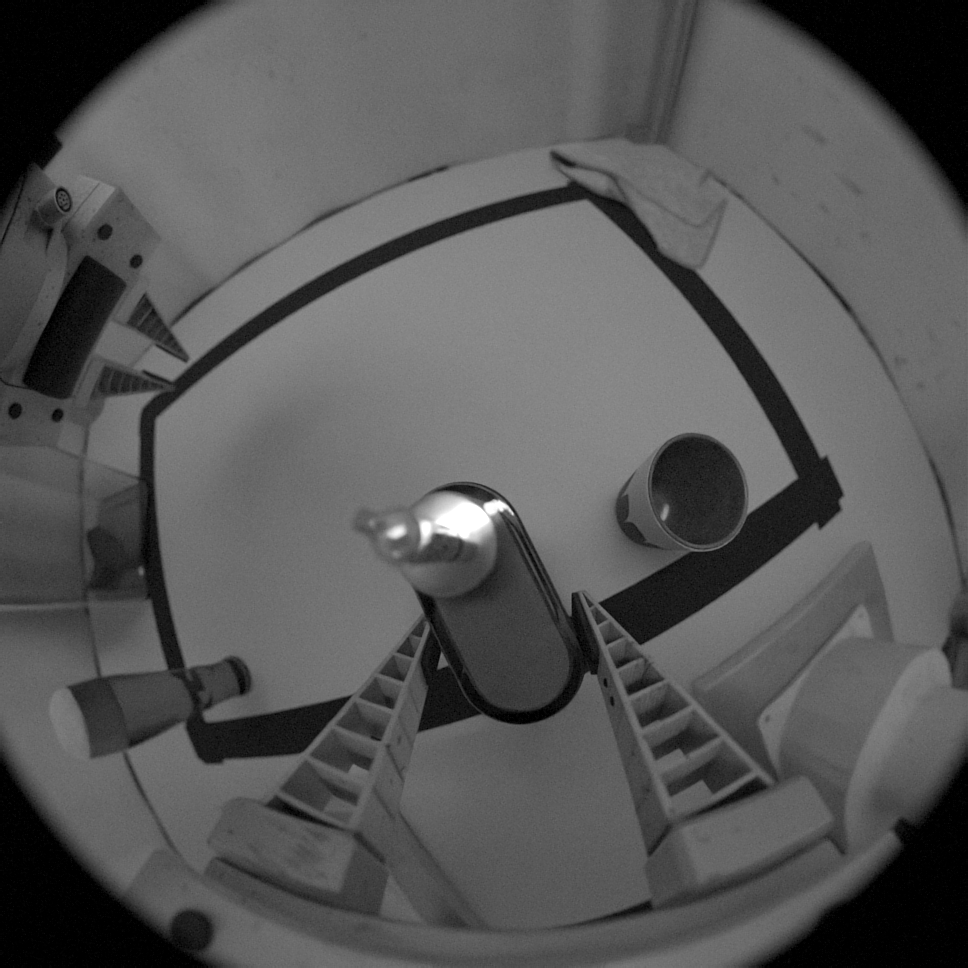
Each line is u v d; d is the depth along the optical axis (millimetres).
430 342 245
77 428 290
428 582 69
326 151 237
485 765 172
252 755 184
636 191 255
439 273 263
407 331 250
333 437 236
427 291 259
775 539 182
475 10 122
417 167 305
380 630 200
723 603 179
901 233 106
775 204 225
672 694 58
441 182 305
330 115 197
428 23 130
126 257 65
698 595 183
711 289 232
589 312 237
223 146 167
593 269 247
